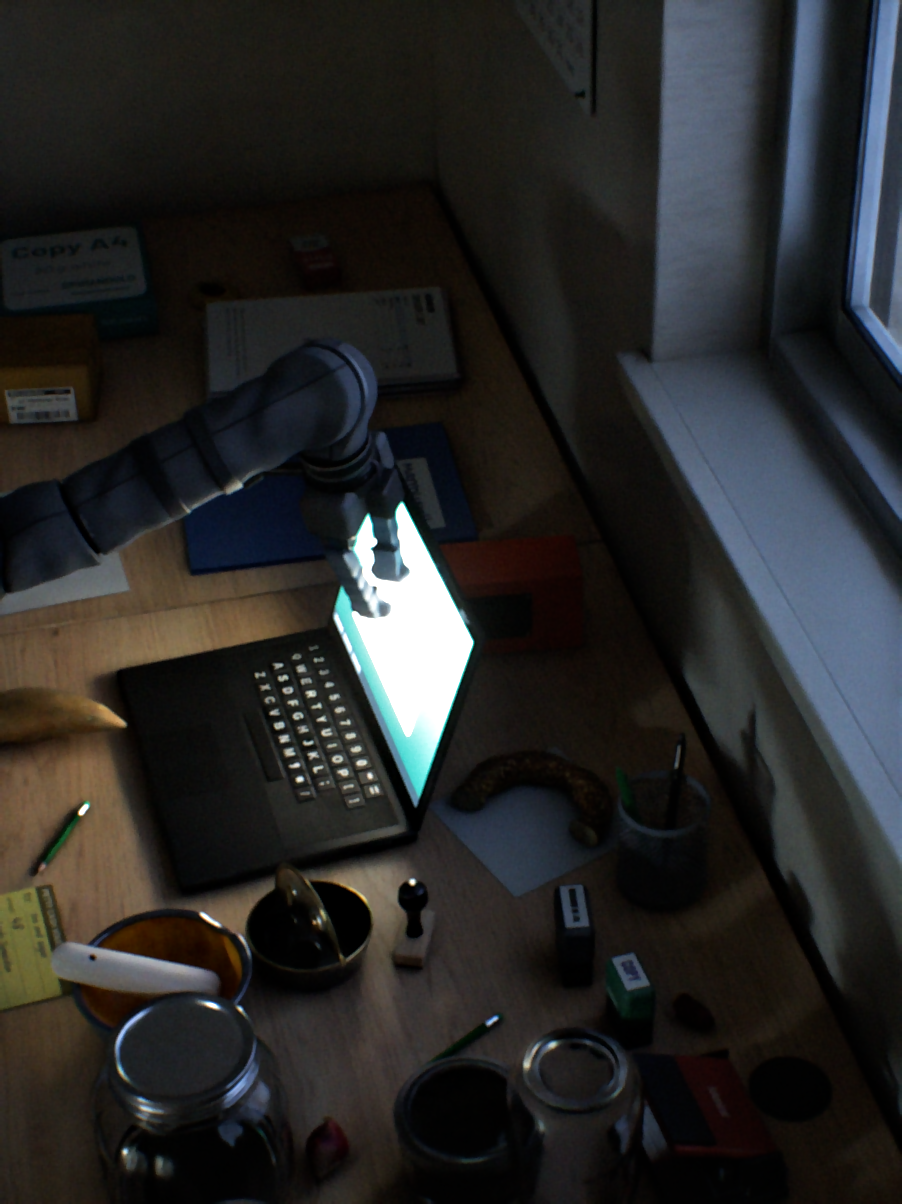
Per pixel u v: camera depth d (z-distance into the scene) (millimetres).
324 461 1908
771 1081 1850
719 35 2015
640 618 2349
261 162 3082
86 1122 1834
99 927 2008
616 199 2242
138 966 1860
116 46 2935
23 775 2172
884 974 1814
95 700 2260
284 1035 1903
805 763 1930
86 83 2955
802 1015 1909
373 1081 1862
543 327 2654
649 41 2044
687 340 2205
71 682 2283
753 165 2104
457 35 2872
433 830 2099
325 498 1927
